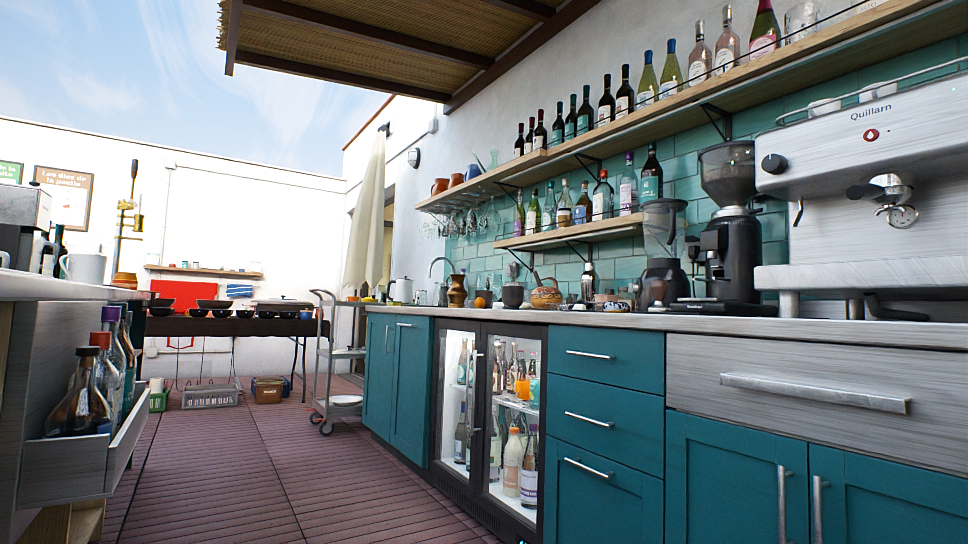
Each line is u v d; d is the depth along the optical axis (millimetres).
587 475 1318
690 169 1737
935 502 698
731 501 965
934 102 800
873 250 981
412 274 4010
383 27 2643
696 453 1040
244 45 2764
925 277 774
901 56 1222
